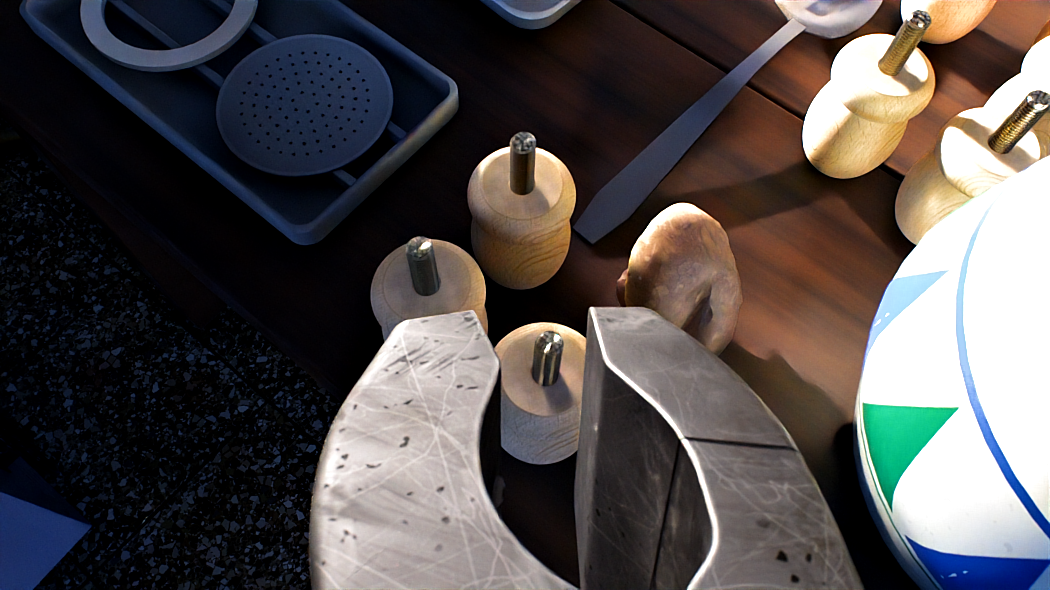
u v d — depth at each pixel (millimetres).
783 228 328
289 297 311
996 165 275
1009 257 195
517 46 364
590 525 172
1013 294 189
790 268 320
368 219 325
